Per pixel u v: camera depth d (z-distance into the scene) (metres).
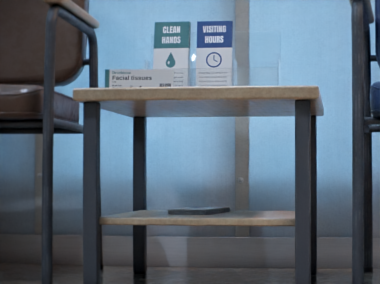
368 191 2.457
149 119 2.670
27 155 2.695
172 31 2.446
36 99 2.072
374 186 2.605
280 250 2.613
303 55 2.639
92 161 1.983
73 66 2.468
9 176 2.697
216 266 2.626
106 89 1.968
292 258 2.609
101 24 2.694
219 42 2.435
